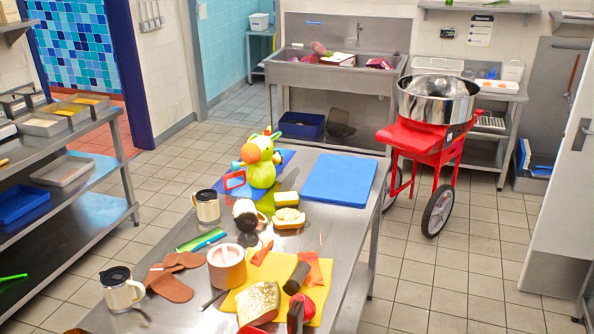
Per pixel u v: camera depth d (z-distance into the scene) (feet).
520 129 12.650
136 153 13.974
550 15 10.900
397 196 11.678
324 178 6.502
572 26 11.124
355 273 7.935
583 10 10.896
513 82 11.051
